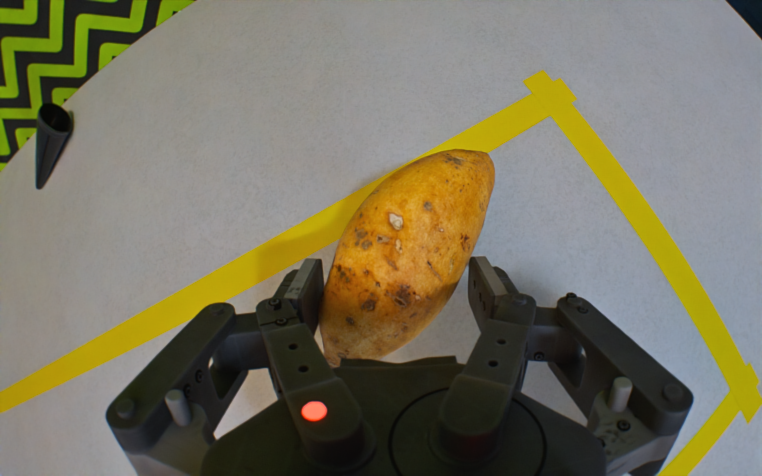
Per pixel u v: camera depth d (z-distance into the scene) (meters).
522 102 0.308
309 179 0.281
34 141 0.312
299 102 0.315
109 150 0.299
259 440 0.050
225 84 0.329
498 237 0.258
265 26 0.363
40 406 0.159
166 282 0.240
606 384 0.075
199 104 0.319
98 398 0.182
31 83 0.275
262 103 0.316
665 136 0.291
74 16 0.280
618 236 0.254
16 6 0.201
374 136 0.297
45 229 0.253
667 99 0.309
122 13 0.333
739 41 0.351
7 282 0.215
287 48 0.345
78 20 0.288
